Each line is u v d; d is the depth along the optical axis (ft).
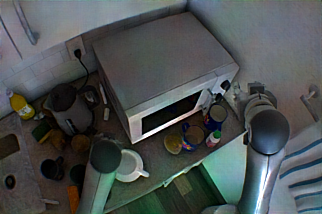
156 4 1.479
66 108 2.263
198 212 5.229
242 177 3.835
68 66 2.932
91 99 3.112
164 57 2.480
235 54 2.688
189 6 3.093
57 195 2.449
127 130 2.662
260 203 1.189
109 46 2.495
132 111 2.142
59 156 2.471
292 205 2.629
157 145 2.916
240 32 2.408
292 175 2.094
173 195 5.401
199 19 3.037
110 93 2.671
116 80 2.282
